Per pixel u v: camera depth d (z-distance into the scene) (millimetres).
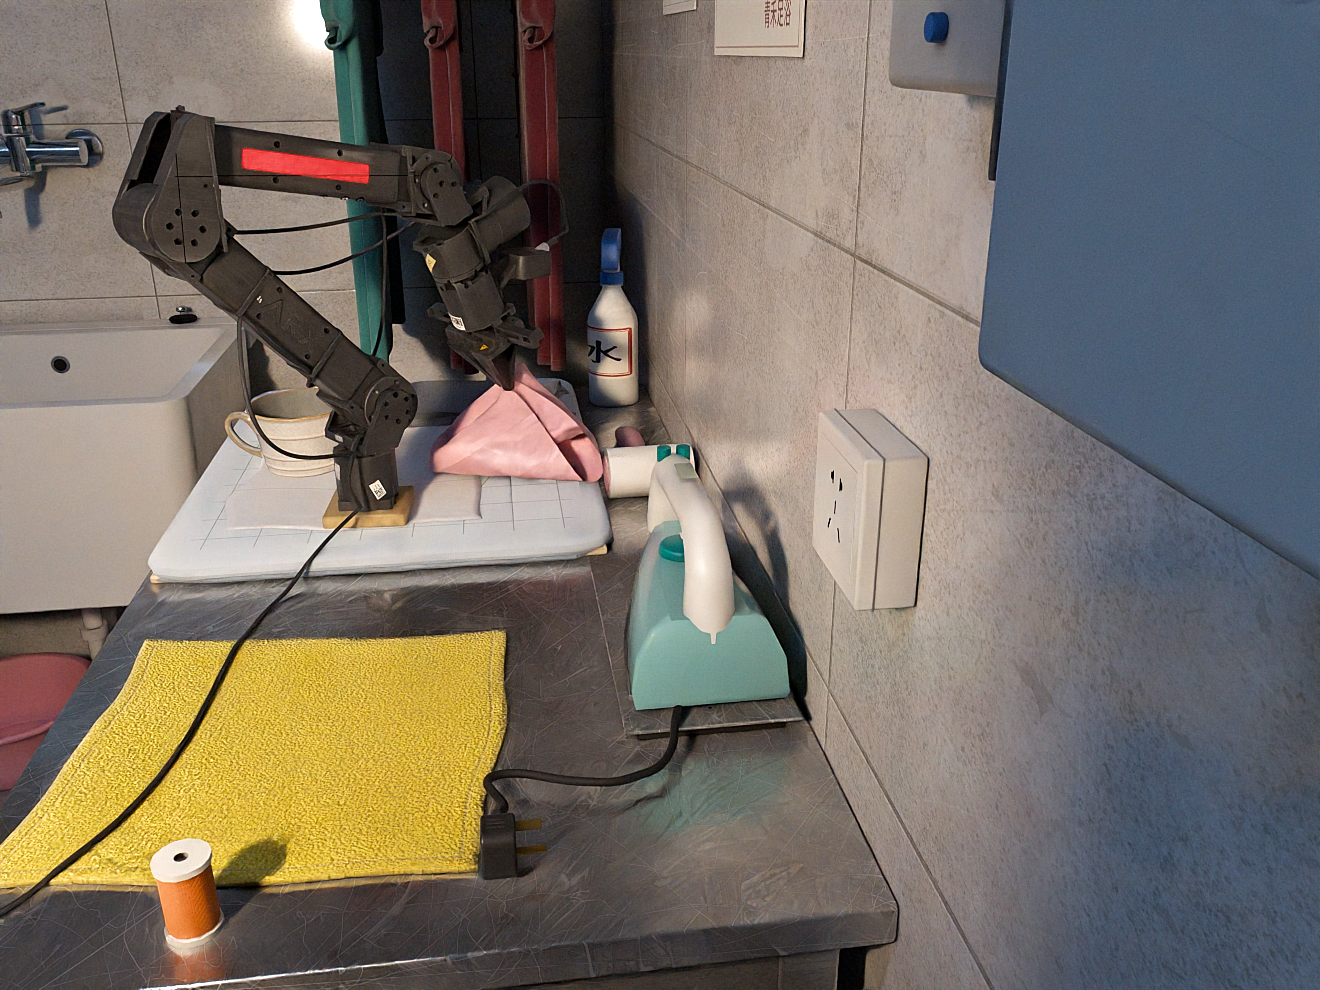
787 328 835
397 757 790
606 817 731
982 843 533
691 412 1281
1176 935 376
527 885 672
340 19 1433
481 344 1195
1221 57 152
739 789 758
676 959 644
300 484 1236
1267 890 329
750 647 796
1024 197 210
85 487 1600
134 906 657
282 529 1122
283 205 2022
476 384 1562
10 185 1780
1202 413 160
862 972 740
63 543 1629
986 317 229
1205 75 155
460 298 1148
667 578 853
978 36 370
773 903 657
